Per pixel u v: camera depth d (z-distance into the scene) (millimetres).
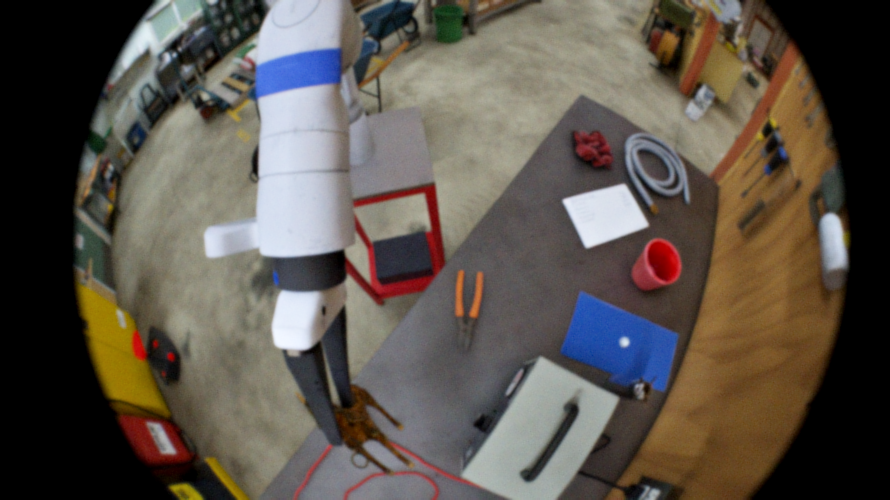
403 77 2413
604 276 676
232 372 1337
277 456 1139
